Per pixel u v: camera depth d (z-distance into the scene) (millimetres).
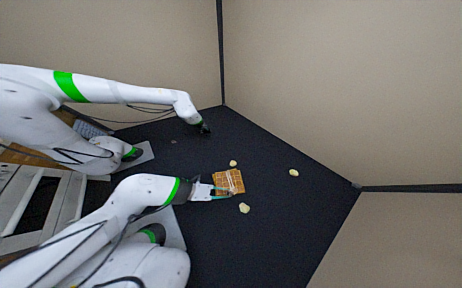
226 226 470
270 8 465
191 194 335
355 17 324
